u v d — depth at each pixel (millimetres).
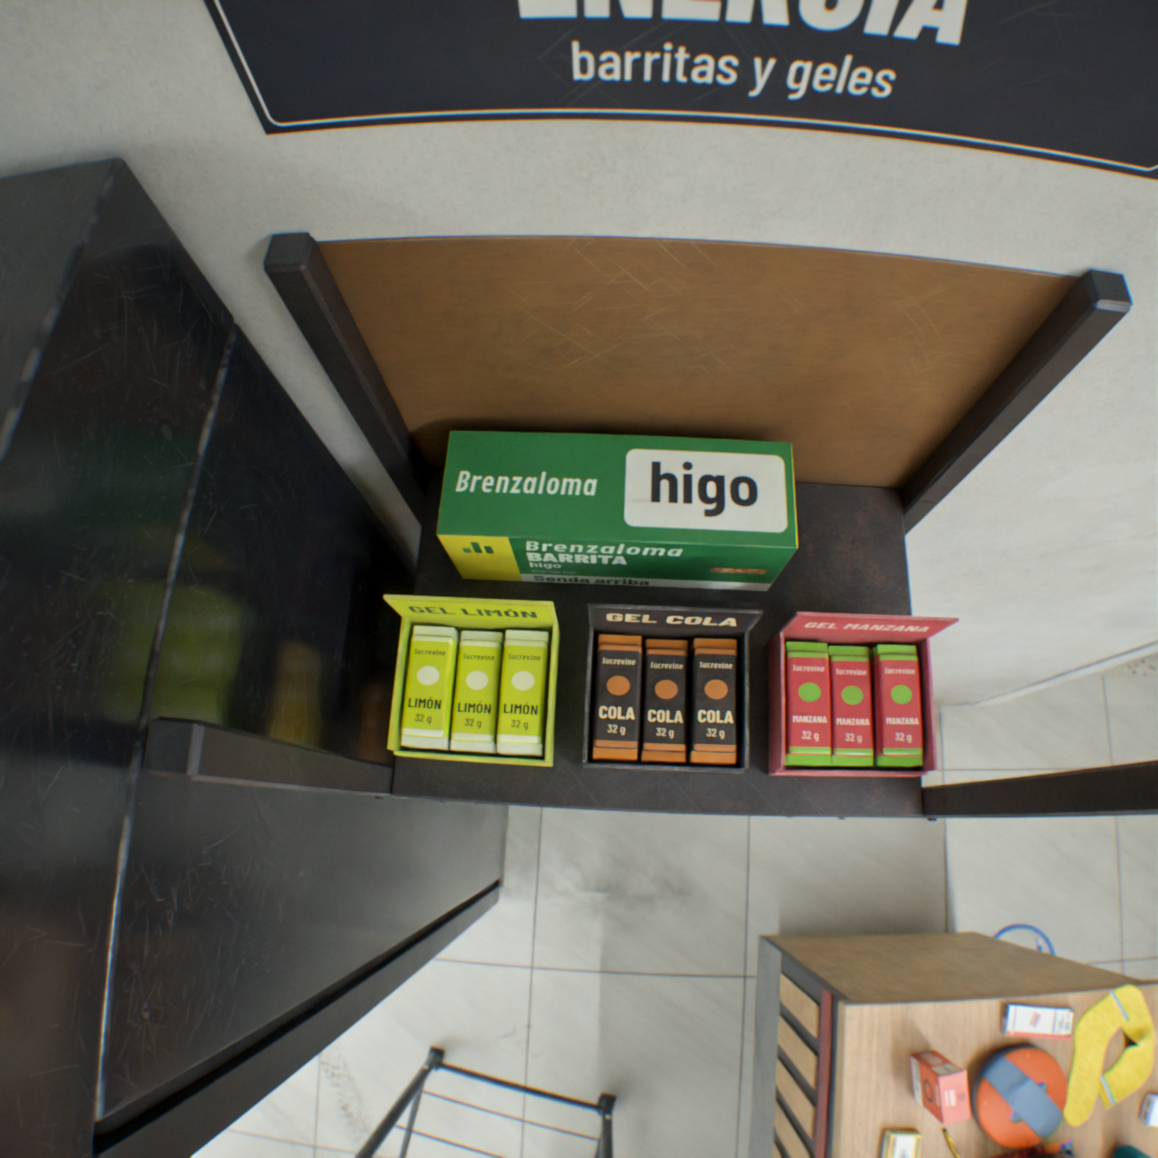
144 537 383
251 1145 1757
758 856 1977
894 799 633
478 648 655
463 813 1356
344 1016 708
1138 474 653
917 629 597
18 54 288
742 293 467
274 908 554
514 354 551
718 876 1965
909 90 303
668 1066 1810
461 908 1409
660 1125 1760
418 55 305
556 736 662
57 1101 290
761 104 322
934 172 354
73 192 319
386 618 852
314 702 642
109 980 344
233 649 492
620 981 1887
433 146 364
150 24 283
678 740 624
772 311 482
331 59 305
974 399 560
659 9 278
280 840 570
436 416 648
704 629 633
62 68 300
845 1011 1043
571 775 651
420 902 1036
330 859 681
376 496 835
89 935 329
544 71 313
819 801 635
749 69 304
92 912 333
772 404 597
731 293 467
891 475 704
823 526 716
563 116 338
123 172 328
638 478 606
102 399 338
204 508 446
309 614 626
